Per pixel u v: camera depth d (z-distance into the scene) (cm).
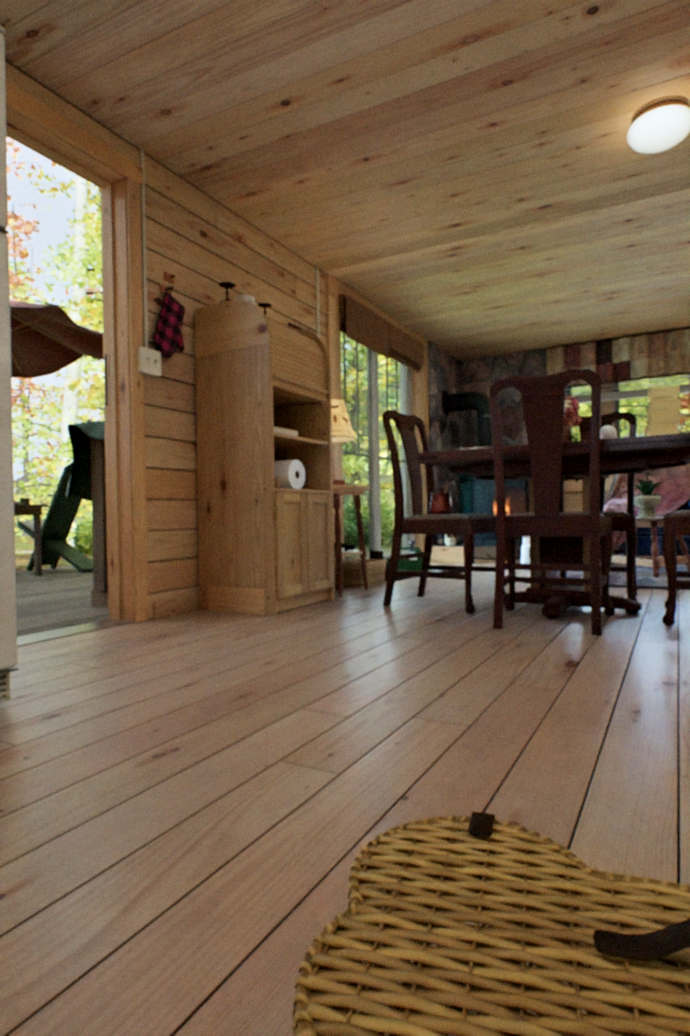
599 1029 31.5
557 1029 31.5
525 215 345.3
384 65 228.1
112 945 66.1
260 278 357.3
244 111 252.7
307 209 334.4
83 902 73.6
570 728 129.8
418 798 99.0
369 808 95.9
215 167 292.8
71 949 65.6
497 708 143.9
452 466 301.5
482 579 423.6
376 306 489.8
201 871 79.6
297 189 313.8
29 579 473.1
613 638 220.5
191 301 306.0
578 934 38.5
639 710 140.7
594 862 80.2
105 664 193.9
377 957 36.8
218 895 74.5
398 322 528.3
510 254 397.2
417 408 573.7
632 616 265.5
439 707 145.3
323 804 97.5
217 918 70.2
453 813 93.9
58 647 220.9
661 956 35.5
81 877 78.7
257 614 287.8
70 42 214.6
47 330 527.4
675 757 113.7
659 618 259.5
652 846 83.8
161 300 288.2
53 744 125.5
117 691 163.3
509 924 39.8
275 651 208.5
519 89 242.3
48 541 543.9
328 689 161.9
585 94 245.8
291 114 255.1
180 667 188.4
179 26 208.4
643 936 37.4
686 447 227.9
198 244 311.3
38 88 233.5
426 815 93.4
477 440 610.5
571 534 238.5
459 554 561.6
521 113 256.9
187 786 104.9
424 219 348.0
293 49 219.5
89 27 208.2
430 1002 33.4
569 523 238.8
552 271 426.4
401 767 111.3
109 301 274.5
